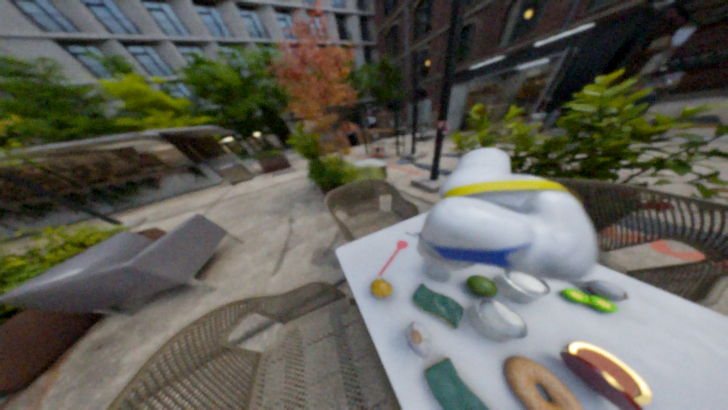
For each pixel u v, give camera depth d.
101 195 3.966
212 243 1.388
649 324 0.296
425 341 0.293
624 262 0.884
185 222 1.255
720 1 2.279
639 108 0.643
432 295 0.395
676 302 0.316
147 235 1.732
